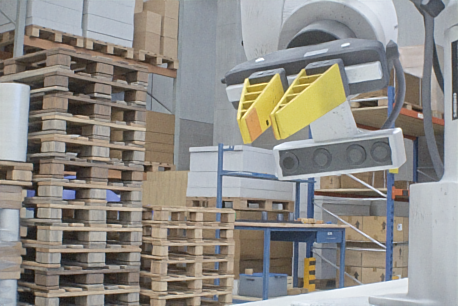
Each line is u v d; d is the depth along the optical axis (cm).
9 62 516.7
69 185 481.2
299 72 47.3
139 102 528.8
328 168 51.7
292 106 40.6
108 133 507.6
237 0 1064.4
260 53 58.0
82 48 961.7
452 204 40.9
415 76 867.0
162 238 524.1
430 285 41.8
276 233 783.7
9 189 467.8
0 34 940.5
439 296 41.1
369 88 46.0
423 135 1033.8
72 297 557.5
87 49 966.3
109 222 536.2
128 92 533.3
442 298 40.9
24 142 474.8
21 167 472.8
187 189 891.3
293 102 40.6
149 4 1089.0
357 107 829.8
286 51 49.8
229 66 1063.4
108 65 509.2
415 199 44.2
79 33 950.3
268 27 57.0
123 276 521.7
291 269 931.8
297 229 723.3
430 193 42.4
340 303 45.4
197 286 547.2
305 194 1027.4
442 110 920.6
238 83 49.2
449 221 40.9
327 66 44.5
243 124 40.6
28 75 497.0
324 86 43.0
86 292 488.3
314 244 1008.5
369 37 51.4
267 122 43.2
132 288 519.6
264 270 685.8
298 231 765.4
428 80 47.4
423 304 41.9
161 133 1056.6
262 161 884.5
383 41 52.4
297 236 765.6
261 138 1251.8
